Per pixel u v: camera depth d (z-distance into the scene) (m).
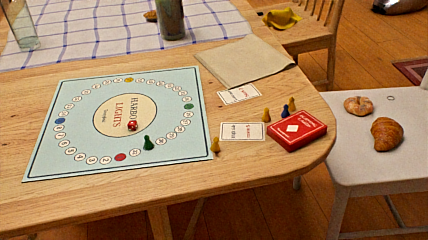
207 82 0.920
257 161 0.702
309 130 0.731
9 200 0.667
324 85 2.190
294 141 0.710
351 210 1.509
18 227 0.622
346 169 1.059
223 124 0.791
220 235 1.456
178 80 0.930
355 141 1.144
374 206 1.517
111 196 0.659
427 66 2.267
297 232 1.446
